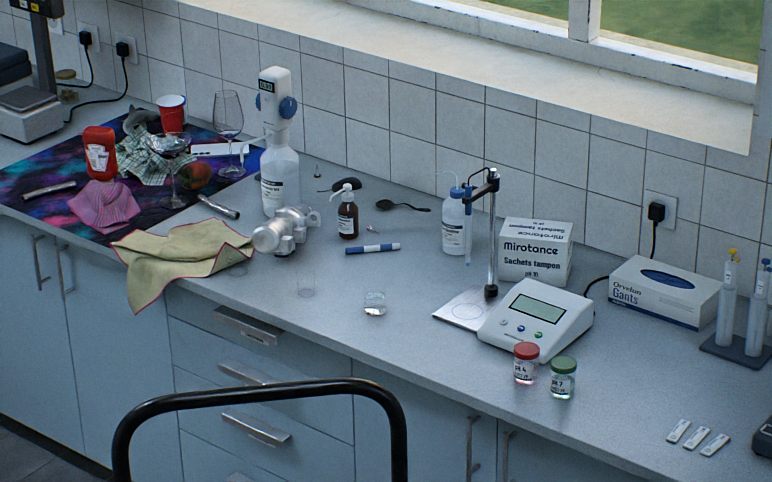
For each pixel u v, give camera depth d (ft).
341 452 11.873
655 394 10.397
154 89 14.866
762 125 9.631
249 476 12.766
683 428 10.014
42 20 14.039
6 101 14.118
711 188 11.311
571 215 12.239
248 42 13.784
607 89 12.141
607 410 10.242
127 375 13.309
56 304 13.567
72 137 14.291
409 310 11.434
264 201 12.751
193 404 8.345
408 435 11.299
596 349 10.909
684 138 11.300
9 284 13.921
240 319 11.872
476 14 13.187
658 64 12.188
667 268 11.452
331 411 11.751
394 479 8.808
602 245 12.162
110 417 13.746
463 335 11.109
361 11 13.832
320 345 11.523
